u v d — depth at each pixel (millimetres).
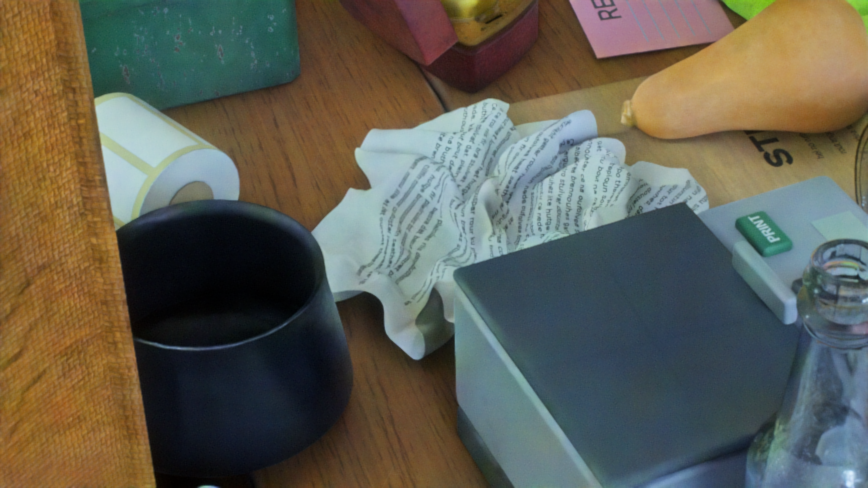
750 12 1115
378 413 894
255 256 908
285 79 1084
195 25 1047
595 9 1133
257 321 929
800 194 864
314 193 1016
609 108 1057
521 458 805
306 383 848
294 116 1067
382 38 1070
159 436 842
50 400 303
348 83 1088
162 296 920
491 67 1079
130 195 944
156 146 950
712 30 1114
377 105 1072
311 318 842
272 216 886
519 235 977
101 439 315
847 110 1004
